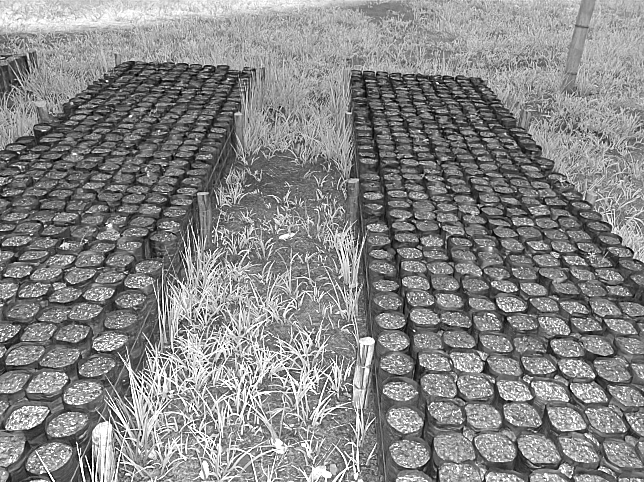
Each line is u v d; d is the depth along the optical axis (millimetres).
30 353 1451
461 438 1290
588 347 1575
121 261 1832
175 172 2468
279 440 1475
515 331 1633
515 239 2092
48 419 1272
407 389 1411
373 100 3565
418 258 1937
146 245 1998
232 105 3285
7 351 1448
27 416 1286
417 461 1227
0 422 1273
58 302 1633
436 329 1640
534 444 1273
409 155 2762
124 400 1506
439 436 1293
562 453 1253
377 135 3019
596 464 1235
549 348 1586
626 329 1656
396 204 2291
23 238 1939
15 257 1851
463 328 1616
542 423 1333
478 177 2566
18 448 1214
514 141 3003
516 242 2079
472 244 2062
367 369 1525
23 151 2598
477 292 1788
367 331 1766
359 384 1552
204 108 3336
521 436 1297
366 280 1995
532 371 1490
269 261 2212
